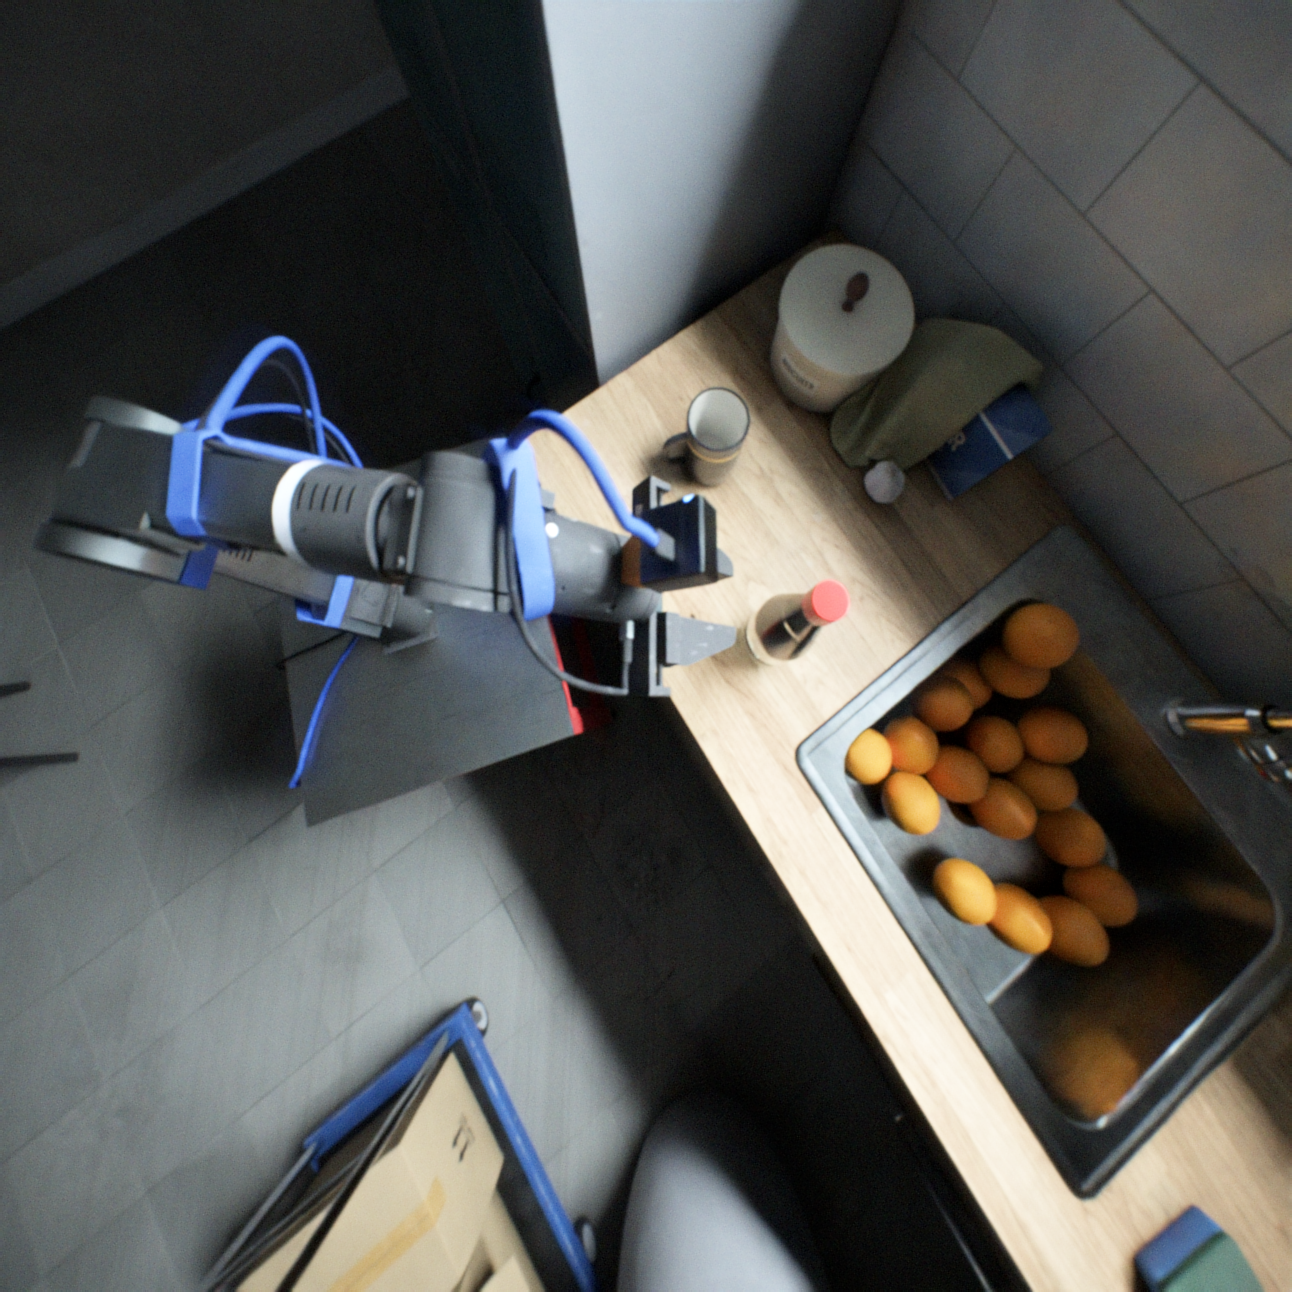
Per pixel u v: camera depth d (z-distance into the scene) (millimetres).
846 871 535
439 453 221
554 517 261
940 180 544
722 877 1376
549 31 322
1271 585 476
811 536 607
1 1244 1219
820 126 548
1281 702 521
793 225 663
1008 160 481
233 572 389
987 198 514
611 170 429
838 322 560
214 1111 1272
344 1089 1281
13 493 1591
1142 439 506
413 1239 876
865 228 656
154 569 281
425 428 1634
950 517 611
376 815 1407
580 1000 1319
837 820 541
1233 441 445
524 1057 1294
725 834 1397
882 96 558
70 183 1553
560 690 671
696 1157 1050
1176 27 354
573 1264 1076
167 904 1363
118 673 1483
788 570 599
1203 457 470
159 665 1487
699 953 1340
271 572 422
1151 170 401
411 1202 887
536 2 313
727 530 608
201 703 1466
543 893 1368
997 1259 879
